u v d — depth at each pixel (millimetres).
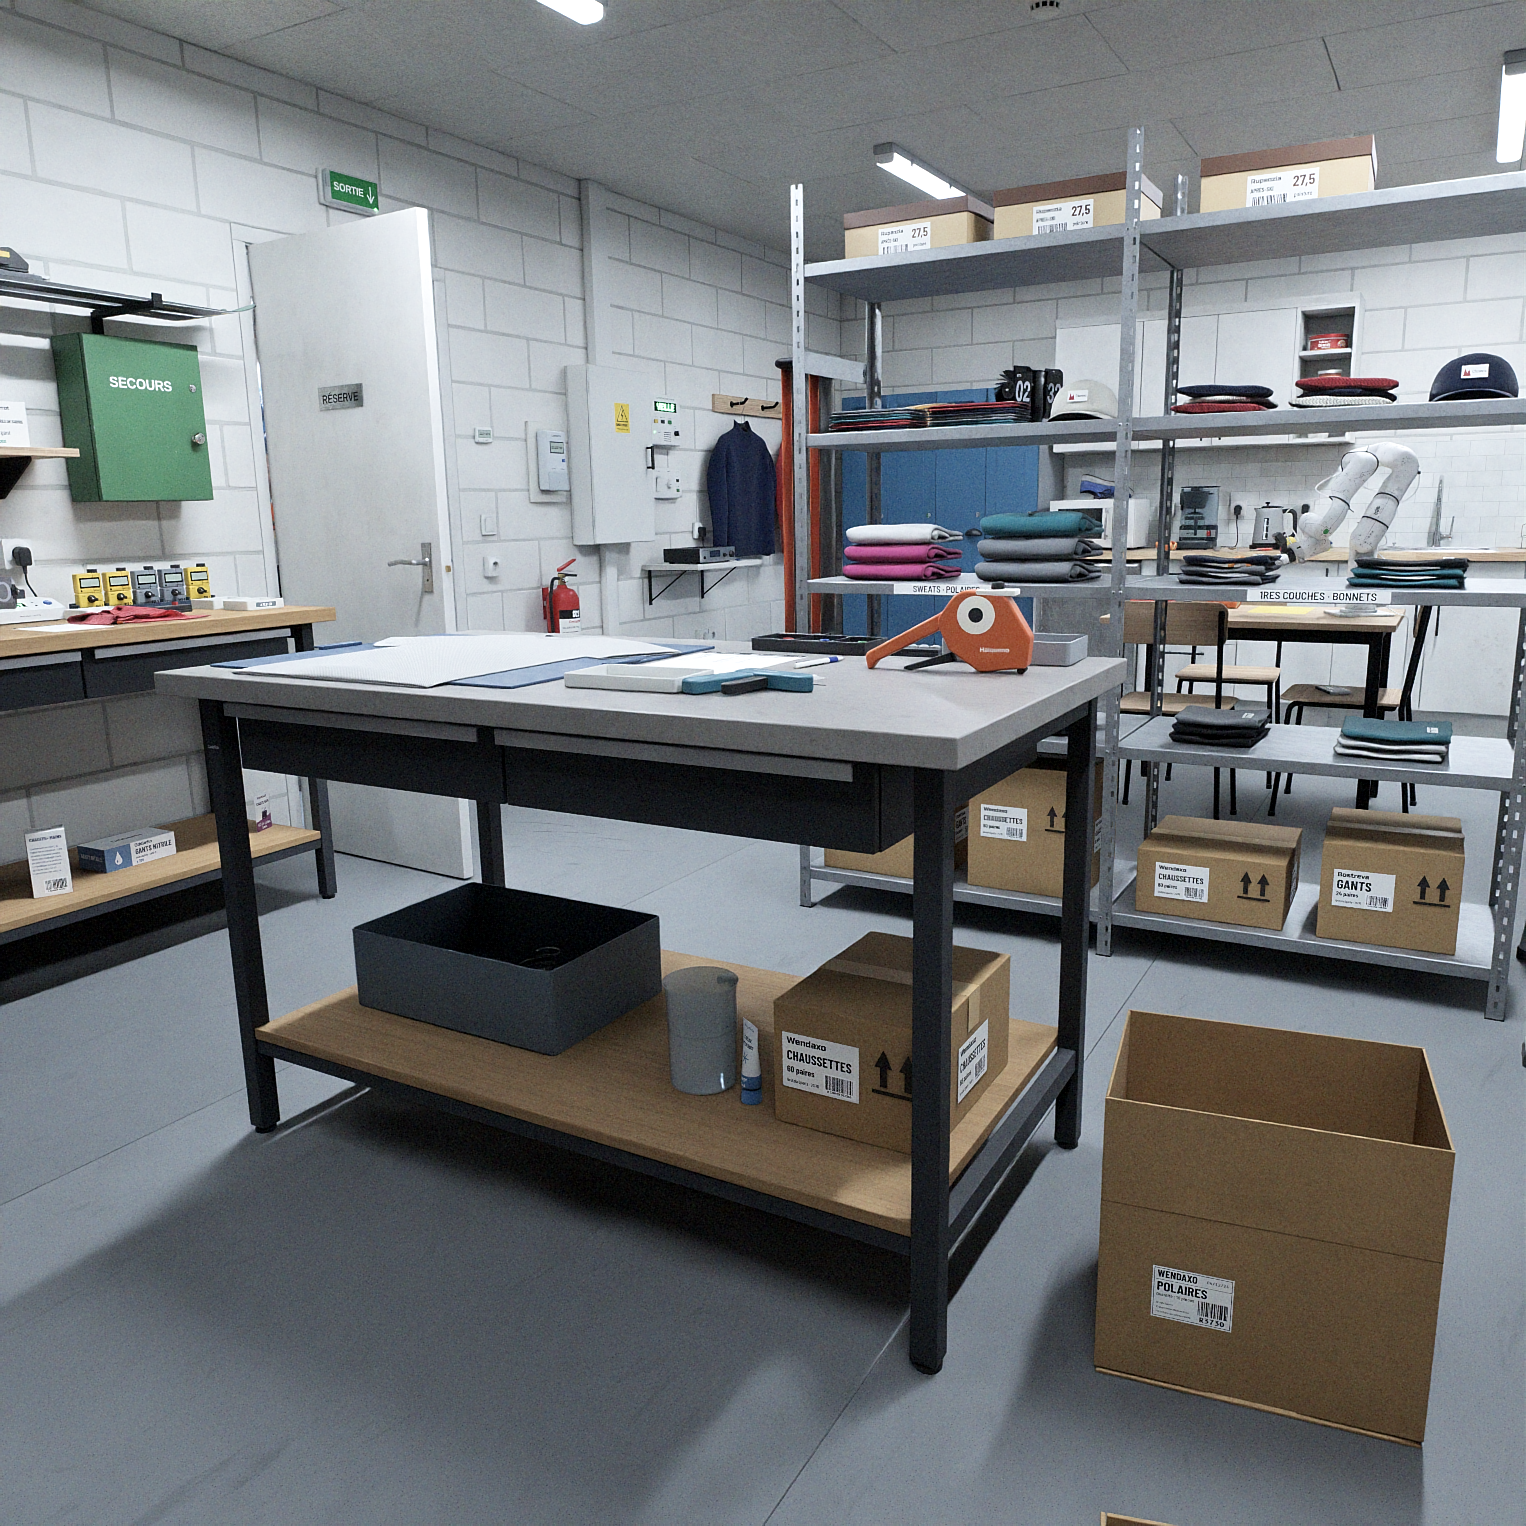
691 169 5176
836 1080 1818
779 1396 1607
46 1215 2058
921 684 1799
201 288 3800
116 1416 1591
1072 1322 1742
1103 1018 2769
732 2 3478
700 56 3888
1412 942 2822
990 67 4033
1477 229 2788
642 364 5820
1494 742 2994
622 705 1656
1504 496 5970
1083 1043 2187
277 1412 1594
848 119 4548
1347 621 4214
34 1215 2058
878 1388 1618
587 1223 2007
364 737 1965
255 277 3942
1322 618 4336
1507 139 4692
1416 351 6050
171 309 3498
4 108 3256
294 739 2053
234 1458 1517
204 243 3795
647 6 3495
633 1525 1406
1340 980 2961
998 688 1746
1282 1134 1482
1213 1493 1435
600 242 5389
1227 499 6611
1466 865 3865
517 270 5021
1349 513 6326
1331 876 2879
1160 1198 1557
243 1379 1656
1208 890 3034
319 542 4001
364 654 2245
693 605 6385
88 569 3454
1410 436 6132
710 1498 1443
